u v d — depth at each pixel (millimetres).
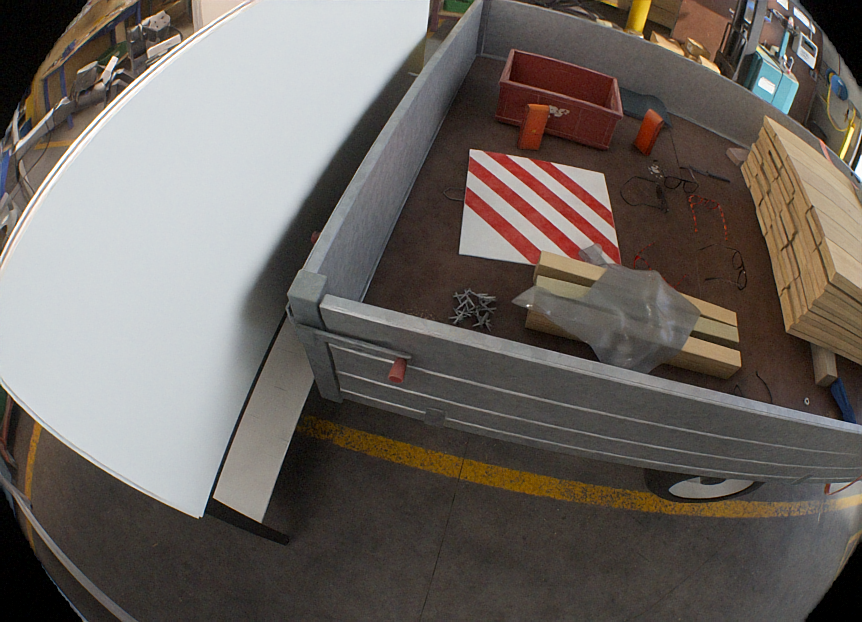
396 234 1159
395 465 1502
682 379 1005
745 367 1037
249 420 1298
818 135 3359
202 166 497
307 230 920
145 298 452
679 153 1524
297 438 1515
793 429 657
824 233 867
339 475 1463
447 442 1561
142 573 1122
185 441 600
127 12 2410
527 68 1527
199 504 660
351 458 1499
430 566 1323
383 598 1248
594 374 659
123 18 2414
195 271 553
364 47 876
